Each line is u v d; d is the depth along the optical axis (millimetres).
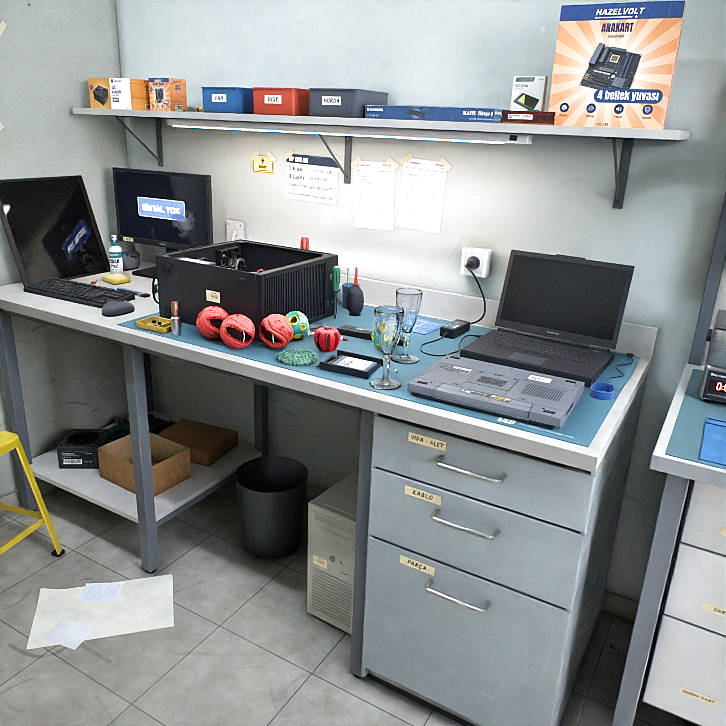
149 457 2042
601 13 1506
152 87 2266
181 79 2254
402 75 1952
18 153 2230
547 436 1303
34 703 1678
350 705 1708
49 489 2598
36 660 1809
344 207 2175
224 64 2263
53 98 2298
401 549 1570
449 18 1839
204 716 1660
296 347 1750
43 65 2243
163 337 1794
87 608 2004
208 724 1639
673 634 1362
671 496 1261
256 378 1618
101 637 1896
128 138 2588
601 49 1526
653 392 1832
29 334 2401
